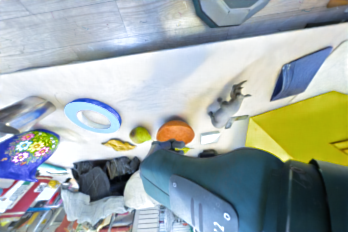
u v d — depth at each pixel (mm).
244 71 184
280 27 726
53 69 162
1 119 150
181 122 233
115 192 439
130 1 592
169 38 736
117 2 592
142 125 289
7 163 199
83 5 593
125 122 274
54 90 190
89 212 337
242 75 190
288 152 199
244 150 53
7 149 207
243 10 488
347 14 695
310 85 215
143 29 689
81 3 587
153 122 282
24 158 219
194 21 674
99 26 665
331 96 223
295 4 643
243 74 189
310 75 190
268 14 670
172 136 312
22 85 179
